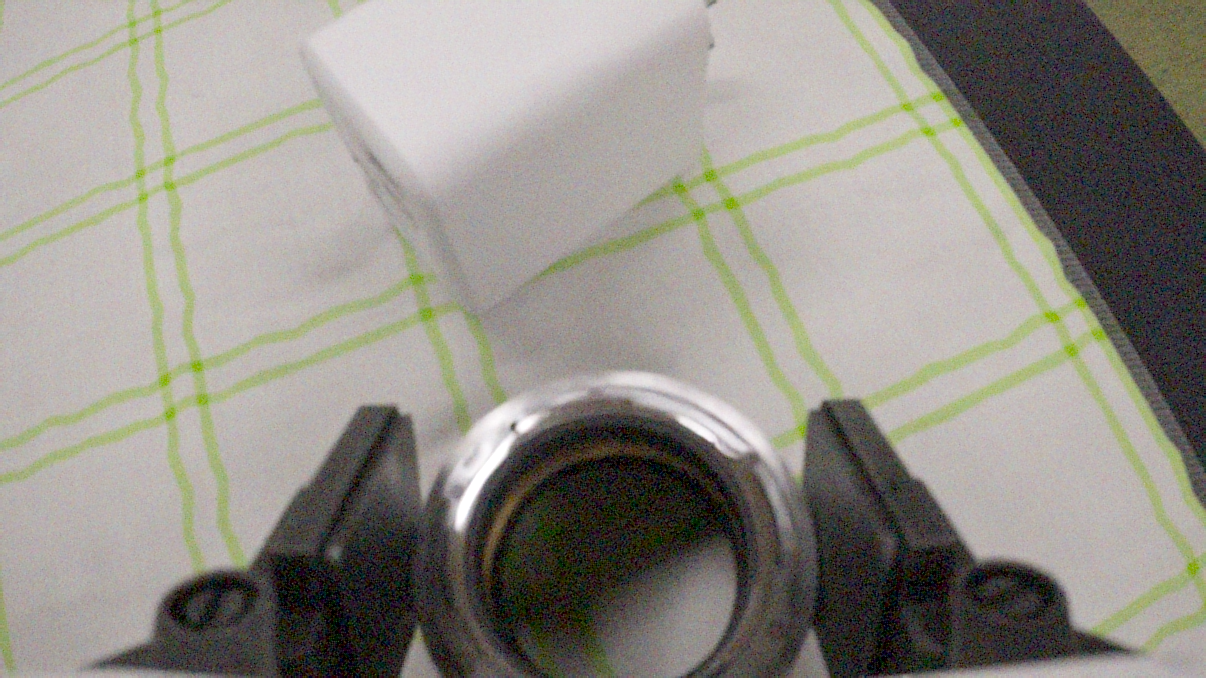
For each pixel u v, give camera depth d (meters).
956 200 0.160
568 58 0.118
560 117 0.120
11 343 0.157
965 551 0.090
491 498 0.110
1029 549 0.130
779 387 0.145
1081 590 0.126
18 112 0.186
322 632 0.080
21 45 0.198
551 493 0.139
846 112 0.170
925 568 0.080
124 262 0.164
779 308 0.152
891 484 0.091
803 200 0.161
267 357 0.152
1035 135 0.167
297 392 0.149
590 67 0.119
